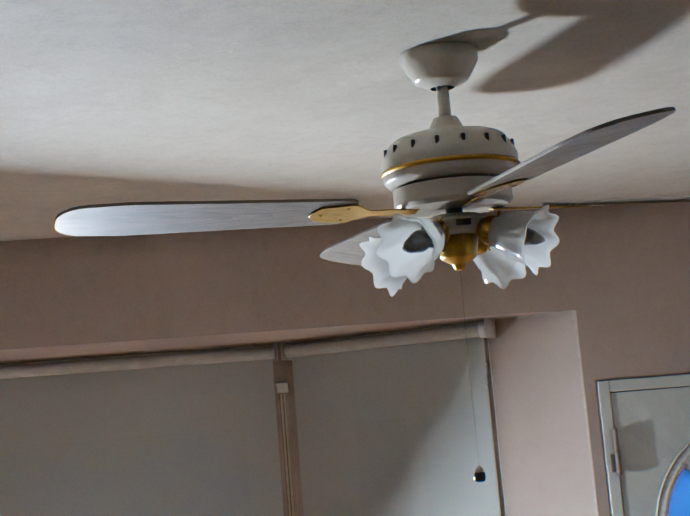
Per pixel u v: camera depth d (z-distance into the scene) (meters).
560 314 4.181
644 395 4.141
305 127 2.818
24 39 2.067
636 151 3.381
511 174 1.947
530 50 2.363
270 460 4.497
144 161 3.025
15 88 2.339
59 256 3.992
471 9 2.099
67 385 4.457
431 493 4.266
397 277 2.324
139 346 4.228
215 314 4.020
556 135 3.106
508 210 4.180
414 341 4.312
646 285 4.203
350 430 4.419
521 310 4.139
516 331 4.240
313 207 2.186
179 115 2.626
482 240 2.226
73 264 3.993
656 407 4.139
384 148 3.096
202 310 4.017
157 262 4.026
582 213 4.218
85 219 2.105
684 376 4.163
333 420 4.451
